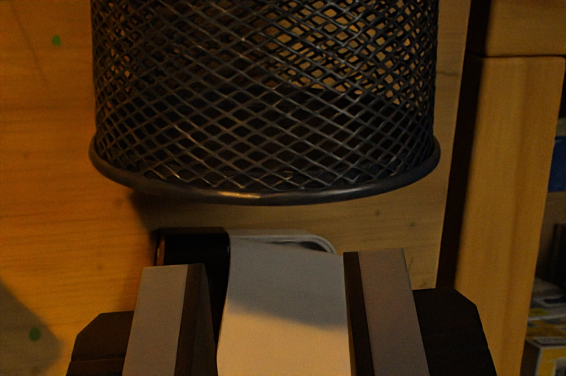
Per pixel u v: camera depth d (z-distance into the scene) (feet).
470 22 2.007
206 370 0.509
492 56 1.999
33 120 1.276
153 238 1.376
